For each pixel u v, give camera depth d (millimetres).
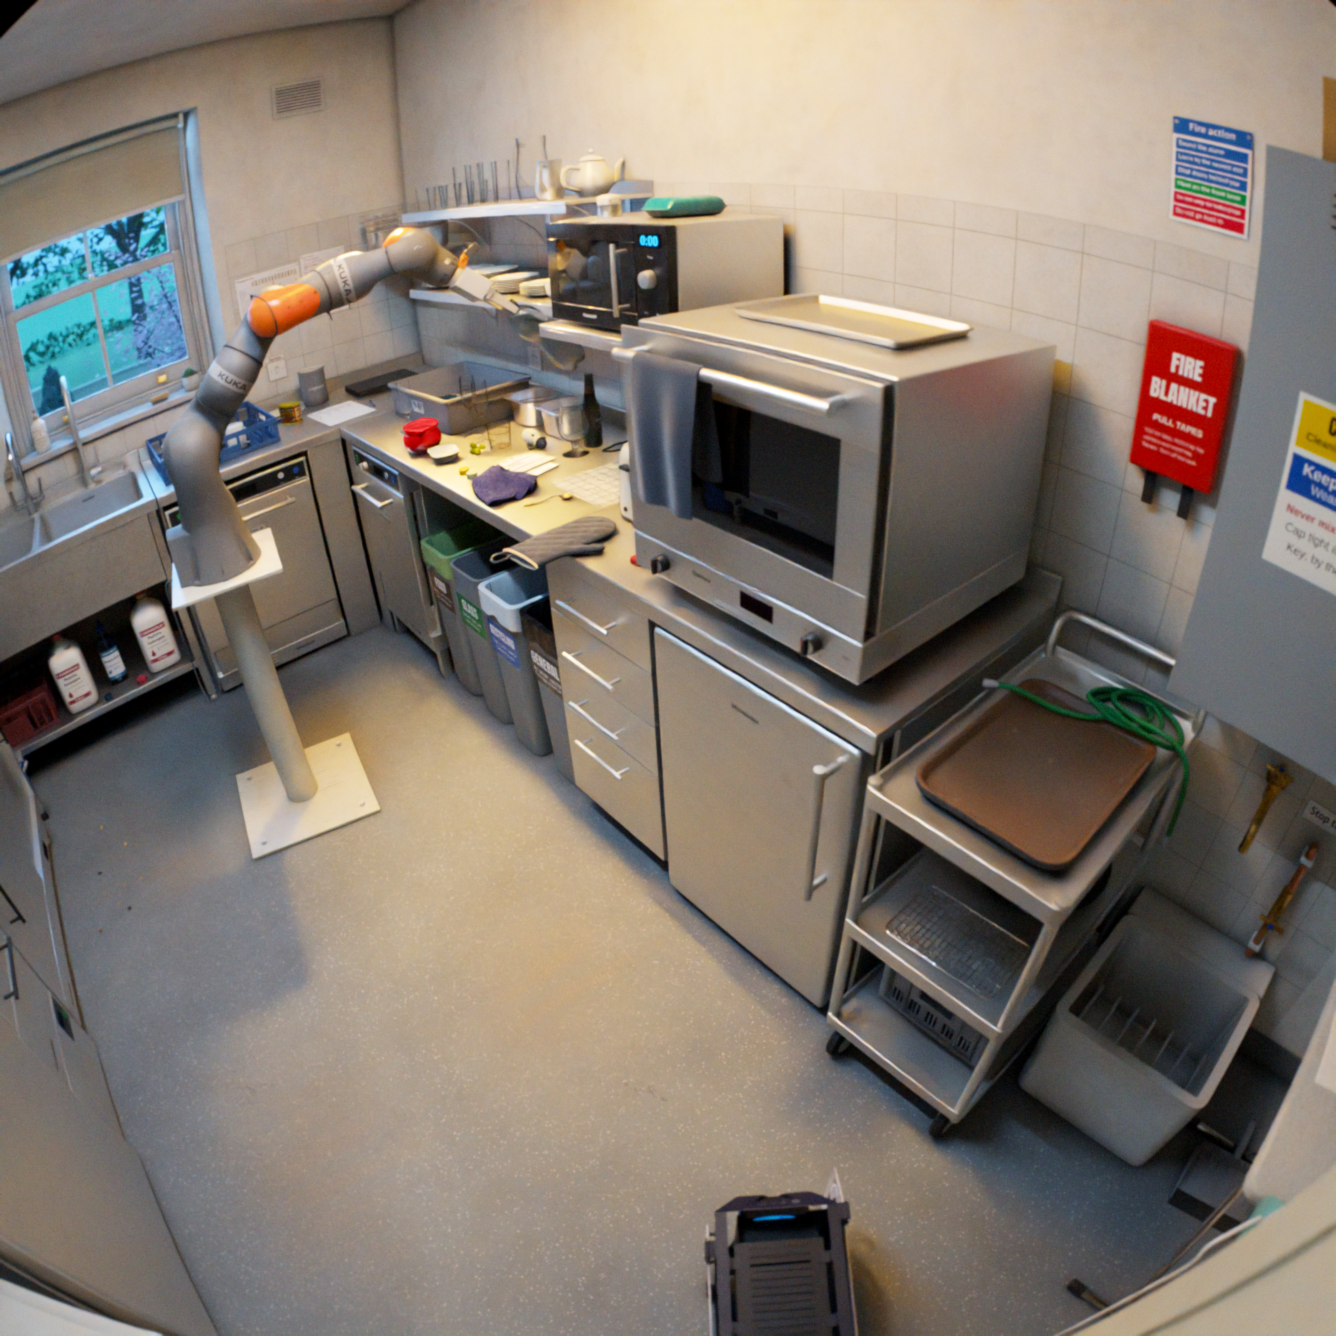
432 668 3170
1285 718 1081
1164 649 1522
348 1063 1795
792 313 1502
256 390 3180
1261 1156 719
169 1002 1888
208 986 1948
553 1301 1335
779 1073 1788
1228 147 948
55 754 2774
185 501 1866
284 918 2165
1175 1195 1373
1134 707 1499
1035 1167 1514
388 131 2954
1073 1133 1567
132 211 2434
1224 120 925
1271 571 1021
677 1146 1643
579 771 2405
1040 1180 1485
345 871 2321
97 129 2072
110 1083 1644
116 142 2201
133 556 2559
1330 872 1330
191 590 1979
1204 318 1161
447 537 2814
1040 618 1665
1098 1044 1435
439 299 2661
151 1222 1243
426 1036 1875
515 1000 1971
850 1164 1582
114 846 2368
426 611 2953
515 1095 1750
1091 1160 1501
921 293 1620
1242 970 1515
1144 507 1437
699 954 2082
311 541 3064
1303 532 952
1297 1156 698
